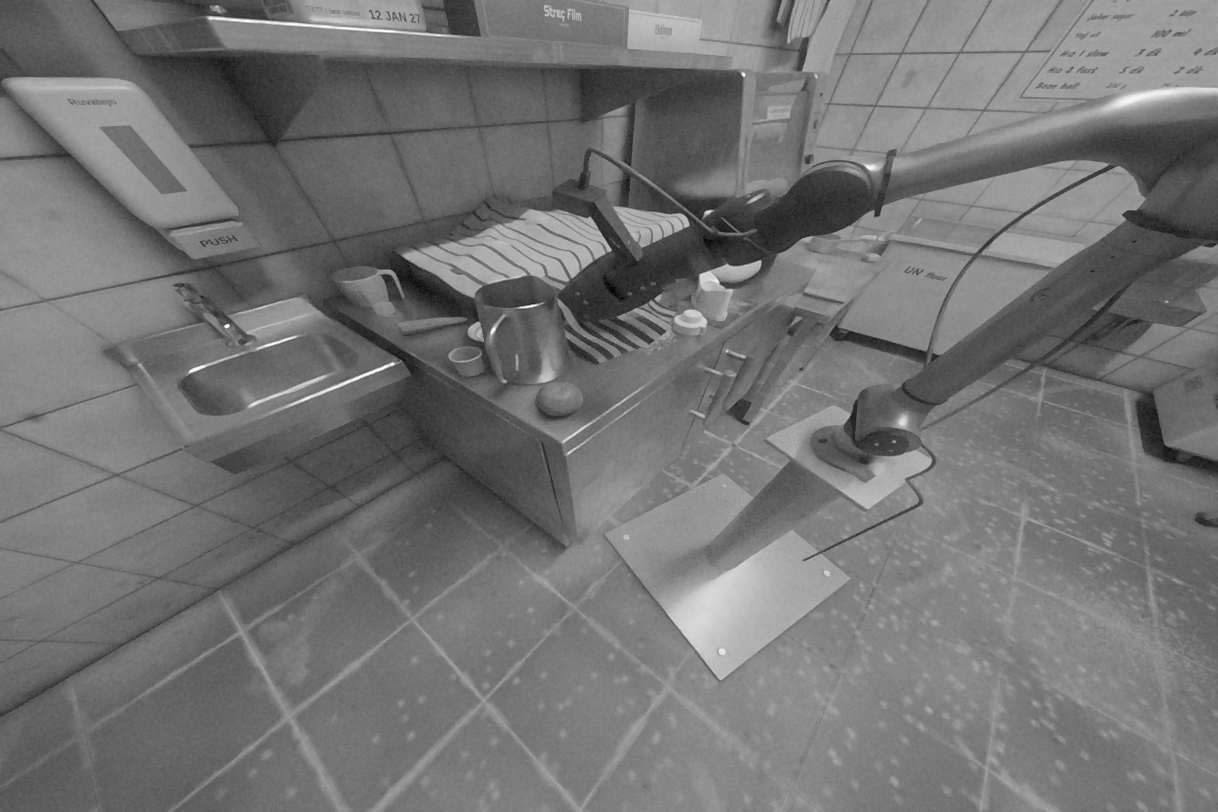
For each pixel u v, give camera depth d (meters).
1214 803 0.773
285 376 0.747
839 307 1.089
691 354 0.664
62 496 0.696
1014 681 0.927
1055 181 1.532
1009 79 1.434
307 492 1.085
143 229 0.572
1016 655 0.969
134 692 0.891
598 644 0.977
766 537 0.823
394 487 1.342
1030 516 1.281
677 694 0.901
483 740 0.834
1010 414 1.674
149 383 0.607
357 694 0.893
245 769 0.795
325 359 0.778
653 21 0.676
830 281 1.204
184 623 1.004
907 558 1.163
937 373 0.409
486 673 0.927
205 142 0.564
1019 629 1.015
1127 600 1.076
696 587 1.079
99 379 0.637
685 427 0.997
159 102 0.514
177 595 0.988
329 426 0.644
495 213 0.923
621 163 0.293
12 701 0.853
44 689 0.888
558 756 0.816
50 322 0.562
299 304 0.768
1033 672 0.942
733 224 0.357
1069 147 0.248
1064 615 1.043
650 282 0.447
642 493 1.334
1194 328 1.574
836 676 0.931
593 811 0.755
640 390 0.588
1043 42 1.339
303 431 0.615
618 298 0.490
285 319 0.766
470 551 1.164
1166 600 1.077
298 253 0.728
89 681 0.906
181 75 0.514
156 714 0.861
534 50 0.508
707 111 0.941
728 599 1.055
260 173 0.625
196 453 0.519
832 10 1.365
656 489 1.347
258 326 0.740
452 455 1.205
